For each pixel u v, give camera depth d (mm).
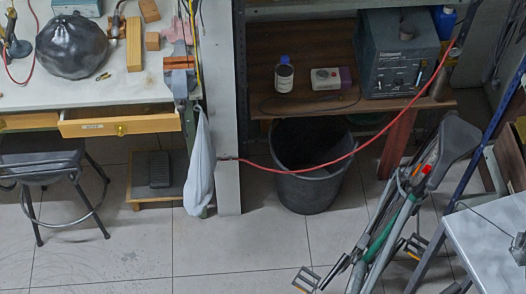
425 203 2859
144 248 2716
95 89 2058
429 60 2292
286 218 2808
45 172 2221
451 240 1673
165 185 2728
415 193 2047
